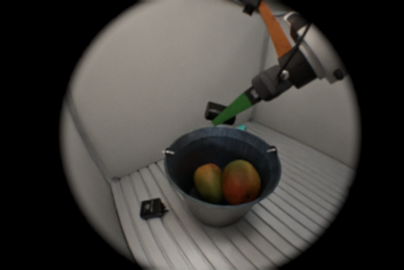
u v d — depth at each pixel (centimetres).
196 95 64.6
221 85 72.2
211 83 67.2
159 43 44.0
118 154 52.2
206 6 47.2
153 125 57.1
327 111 66.2
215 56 61.4
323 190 52.6
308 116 75.4
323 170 62.4
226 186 37.4
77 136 35.4
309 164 66.4
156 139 61.1
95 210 26.7
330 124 67.0
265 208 47.5
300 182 56.8
